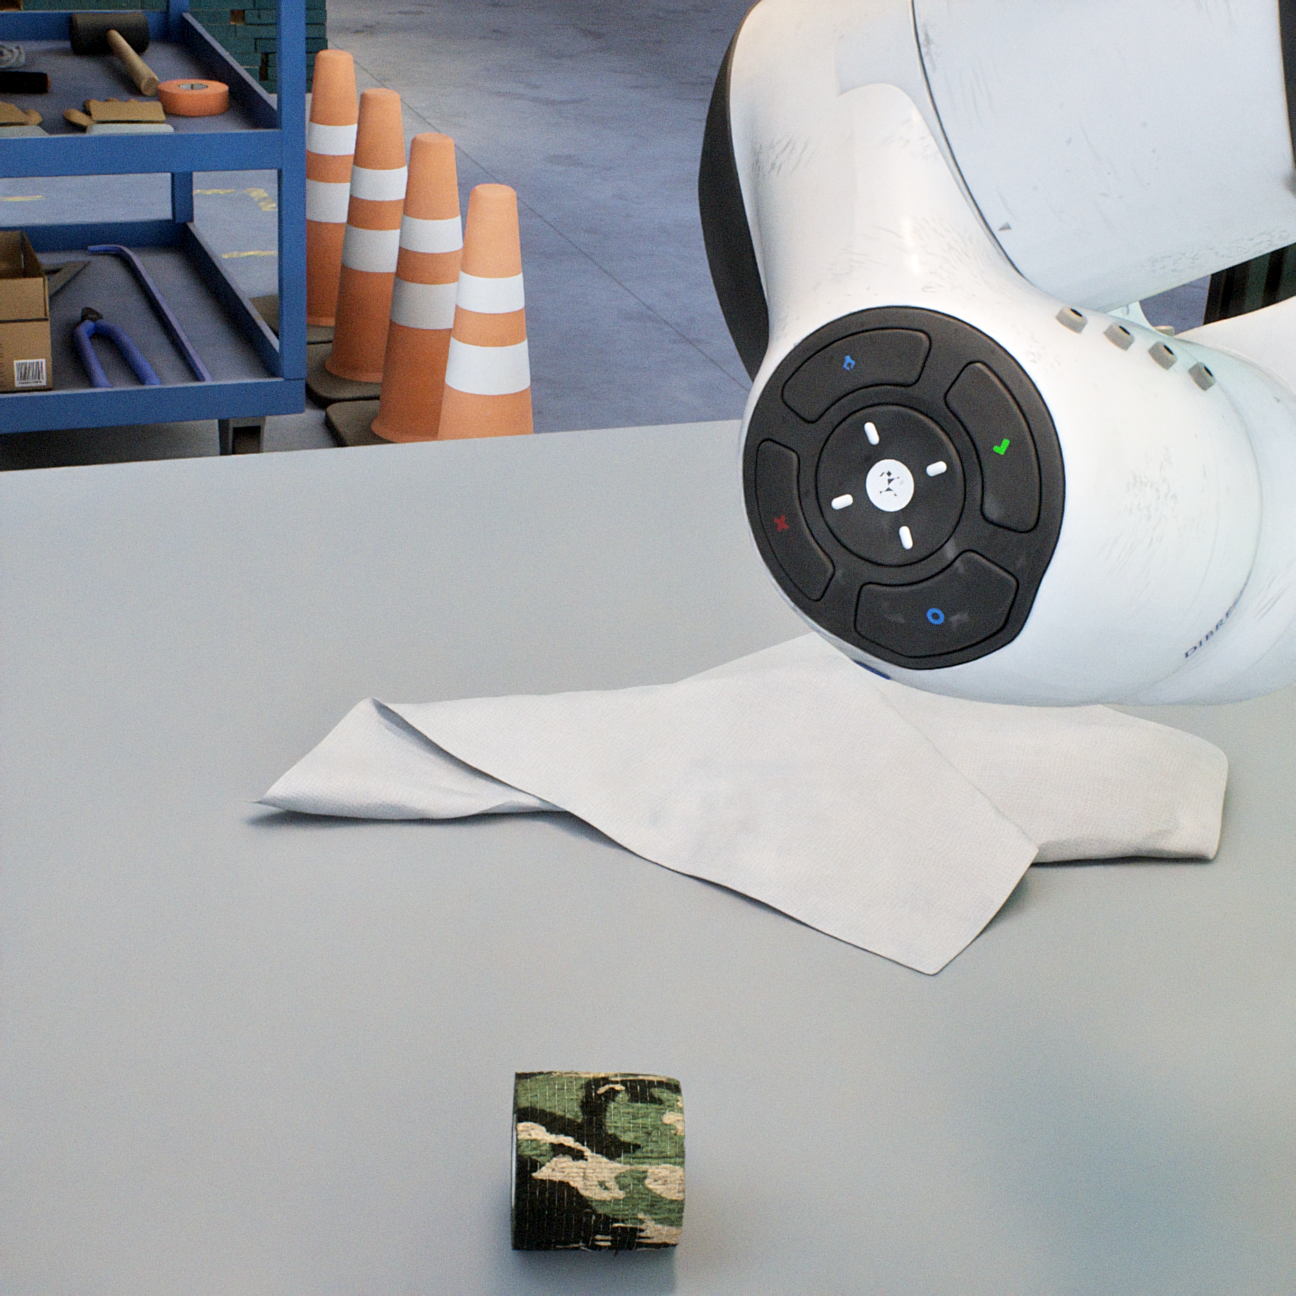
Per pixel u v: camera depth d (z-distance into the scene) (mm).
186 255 3832
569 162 5263
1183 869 974
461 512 1283
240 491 1293
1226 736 1088
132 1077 806
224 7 5197
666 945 900
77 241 3815
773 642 1153
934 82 497
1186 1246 755
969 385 455
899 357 461
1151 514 472
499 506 1294
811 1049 843
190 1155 769
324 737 1038
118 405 3109
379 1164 770
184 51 3659
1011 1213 765
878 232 482
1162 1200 776
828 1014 863
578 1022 850
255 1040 829
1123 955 911
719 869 943
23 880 917
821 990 878
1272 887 965
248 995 854
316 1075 812
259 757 1018
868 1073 831
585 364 3991
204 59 3565
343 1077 812
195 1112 790
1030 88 486
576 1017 853
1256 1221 769
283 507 1275
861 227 485
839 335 470
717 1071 827
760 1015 860
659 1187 710
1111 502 461
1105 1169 789
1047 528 455
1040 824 971
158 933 888
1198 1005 882
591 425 3719
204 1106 793
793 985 880
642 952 894
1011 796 984
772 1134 796
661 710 1020
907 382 461
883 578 470
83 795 979
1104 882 961
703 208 549
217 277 3640
